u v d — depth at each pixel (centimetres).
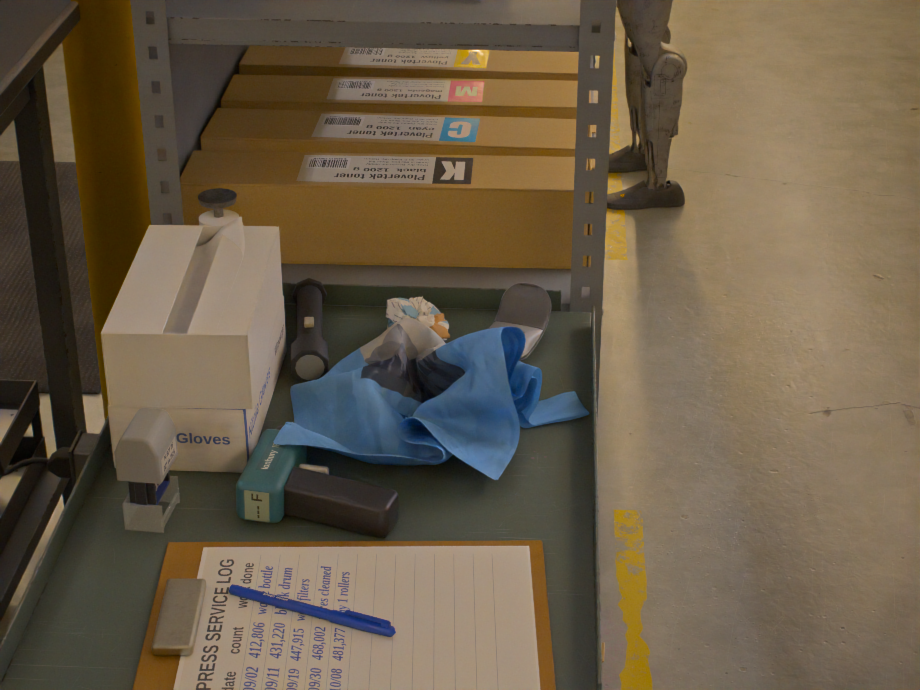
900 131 469.3
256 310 154.9
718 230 411.6
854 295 380.9
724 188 434.2
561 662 132.7
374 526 146.6
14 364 351.5
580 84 178.6
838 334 364.6
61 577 142.4
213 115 215.1
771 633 274.4
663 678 264.5
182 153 201.7
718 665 267.3
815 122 475.3
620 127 471.8
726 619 277.6
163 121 183.3
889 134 467.3
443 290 184.8
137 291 157.3
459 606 138.0
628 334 364.5
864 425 331.4
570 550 145.9
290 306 186.2
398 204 196.1
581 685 130.3
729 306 376.1
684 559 292.3
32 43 236.1
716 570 289.5
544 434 162.6
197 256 168.2
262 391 162.7
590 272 188.7
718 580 287.0
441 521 149.7
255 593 138.2
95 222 275.9
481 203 195.6
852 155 453.9
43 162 256.9
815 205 424.8
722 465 318.7
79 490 150.8
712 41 537.6
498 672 130.7
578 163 182.7
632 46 432.6
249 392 152.5
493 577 141.5
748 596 283.1
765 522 302.1
